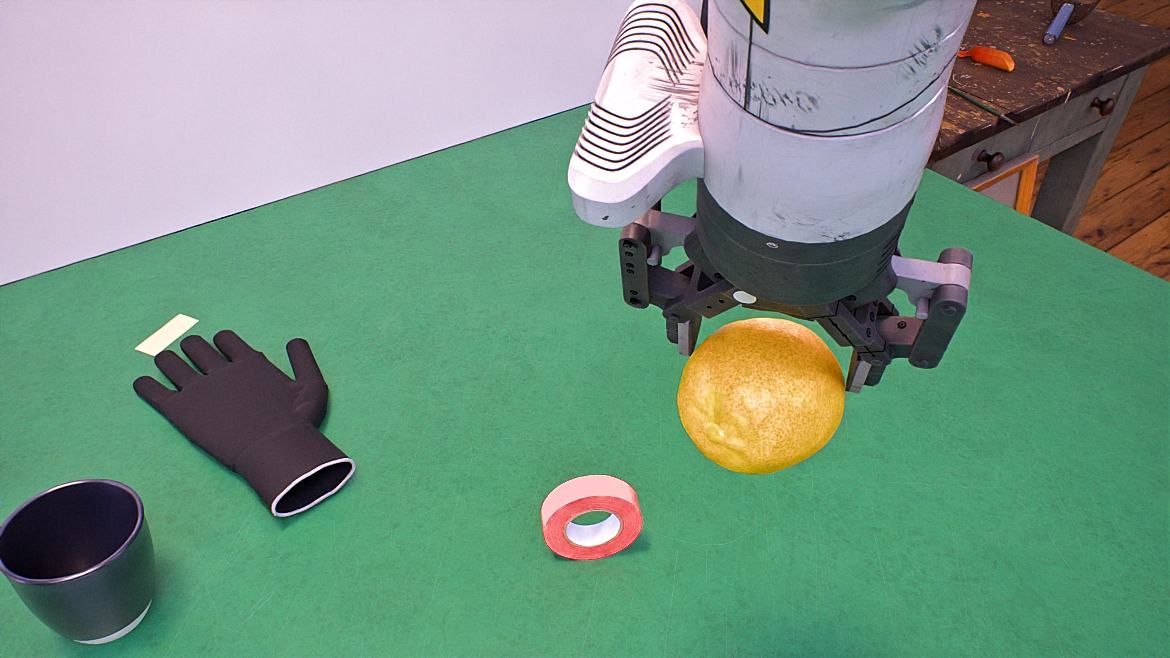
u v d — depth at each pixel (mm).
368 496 736
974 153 1676
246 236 1016
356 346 880
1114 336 946
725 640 650
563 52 1241
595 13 1242
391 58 1077
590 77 1296
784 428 413
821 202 274
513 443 789
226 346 846
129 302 916
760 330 433
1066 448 816
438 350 880
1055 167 2146
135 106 921
